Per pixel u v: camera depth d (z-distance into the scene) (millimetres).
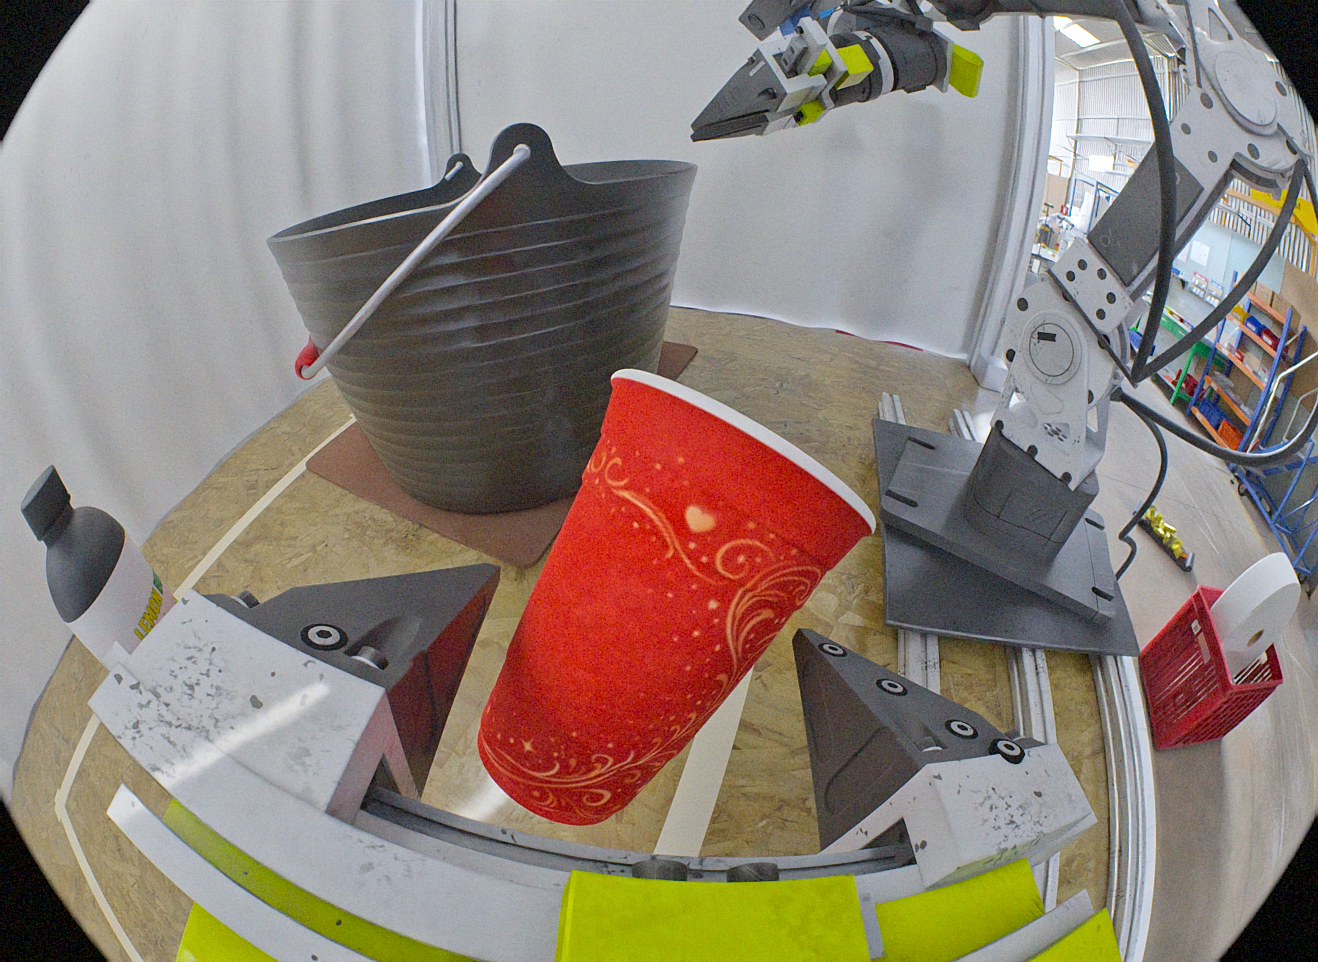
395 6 371
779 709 228
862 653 252
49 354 124
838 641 260
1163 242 79
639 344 301
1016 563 253
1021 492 244
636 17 436
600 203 203
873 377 529
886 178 485
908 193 488
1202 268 2189
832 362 556
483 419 261
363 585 79
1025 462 234
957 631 229
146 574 97
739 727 221
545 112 563
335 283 187
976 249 495
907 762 63
